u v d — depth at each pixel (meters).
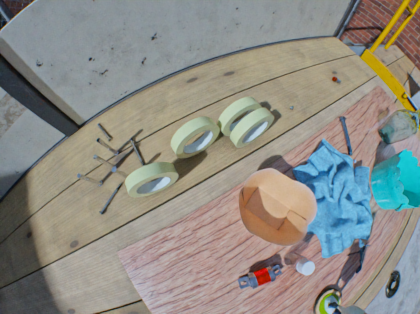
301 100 0.476
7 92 0.174
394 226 0.317
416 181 0.274
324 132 0.431
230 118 0.331
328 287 0.280
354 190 0.317
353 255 0.304
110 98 0.443
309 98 0.481
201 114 0.450
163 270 0.310
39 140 0.355
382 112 0.479
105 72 0.358
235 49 0.543
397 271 0.256
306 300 0.274
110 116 0.456
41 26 0.145
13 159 0.307
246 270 0.311
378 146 0.418
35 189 0.366
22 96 0.216
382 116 0.470
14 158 0.309
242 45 0.538
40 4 0.108
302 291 0.284
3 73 0.138
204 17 0.366
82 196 0.367
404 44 0.836
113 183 0.382
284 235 0.307
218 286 0.298
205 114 0.450
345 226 0.288
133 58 0.376
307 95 0.485
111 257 0.316
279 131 0.433
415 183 0.277
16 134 0.270
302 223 0.301
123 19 0.262
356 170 0.361
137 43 0.342
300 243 0.328
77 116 0.408
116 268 0.307
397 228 0.313
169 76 0.509
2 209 0.324
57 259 0.298
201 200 0.370
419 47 0.665
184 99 0.470
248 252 0.325
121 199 0.368
